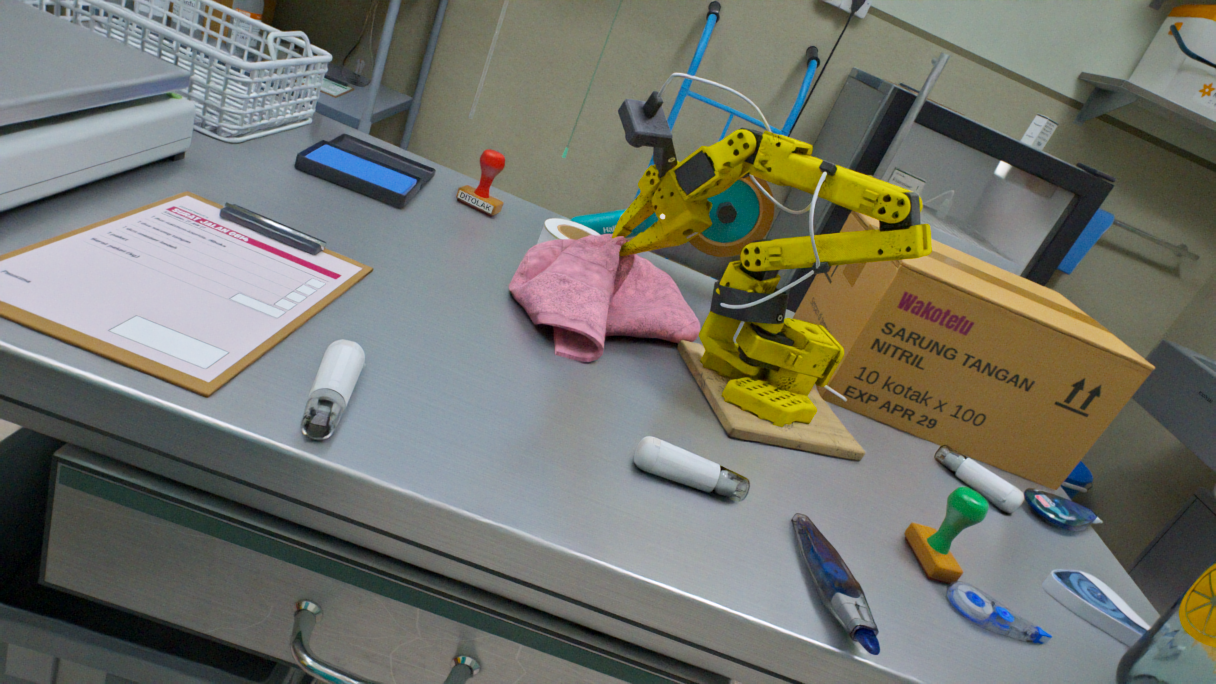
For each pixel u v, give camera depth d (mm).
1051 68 2385
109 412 422
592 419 578
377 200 779
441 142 2598
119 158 590
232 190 671
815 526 551
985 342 755
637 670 516
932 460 765
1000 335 751
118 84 567
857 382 778
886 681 466
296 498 438
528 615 509
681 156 2565
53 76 531
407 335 578
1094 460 2793
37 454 915
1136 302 2671
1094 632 600
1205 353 2513
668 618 457
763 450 643
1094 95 2406
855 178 590
